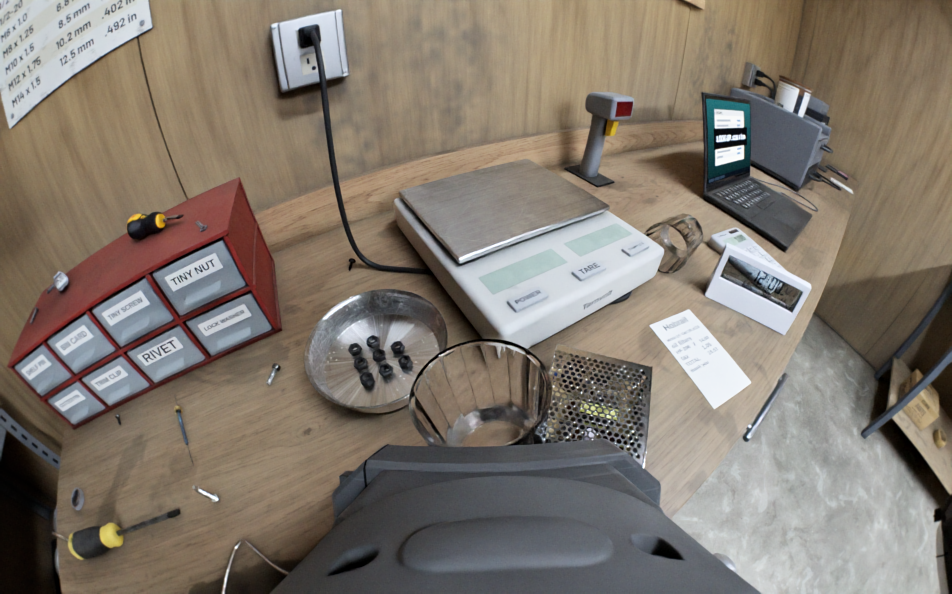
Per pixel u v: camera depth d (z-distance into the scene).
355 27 0.371
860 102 0.904
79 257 0.267
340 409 0.307
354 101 0.447
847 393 1.178
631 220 0.567
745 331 0.379
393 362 0.337
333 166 0.361
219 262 0.281
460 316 0.401
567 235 0.420
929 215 0.734
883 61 0.651
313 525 0.220
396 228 0.540
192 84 0.283
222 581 0.160
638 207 0.604
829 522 0.741
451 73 0.500
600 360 0.311
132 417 0.255
